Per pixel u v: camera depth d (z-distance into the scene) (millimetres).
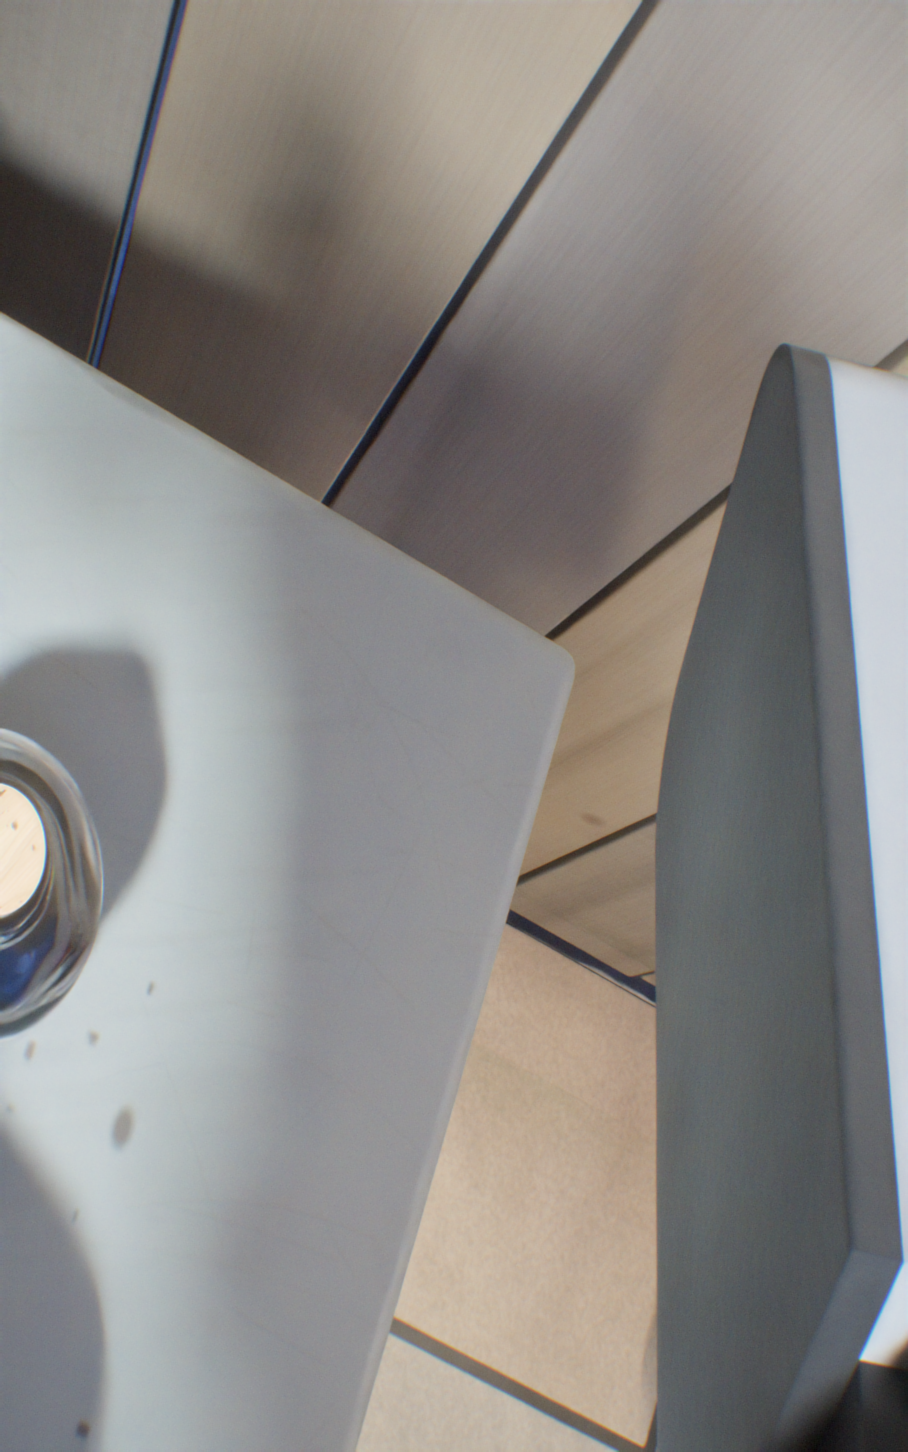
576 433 682
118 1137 417
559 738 961
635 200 548
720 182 523
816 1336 64
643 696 864
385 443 759
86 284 752
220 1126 423
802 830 74
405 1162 432
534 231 584
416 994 436
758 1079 75
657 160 528
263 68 573
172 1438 414
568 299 609
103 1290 414
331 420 762
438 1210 1287
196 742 430
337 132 585
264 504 439
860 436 84
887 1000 67
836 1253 63
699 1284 80
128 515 432
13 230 740
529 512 755
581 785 1007
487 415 701
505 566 810
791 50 467
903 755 74
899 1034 67
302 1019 430
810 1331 65
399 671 443
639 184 541
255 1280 422
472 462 739
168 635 431
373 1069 432
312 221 636
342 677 439
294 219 640
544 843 1127
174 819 427
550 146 566
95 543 429
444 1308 1281
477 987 440
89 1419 411
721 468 658
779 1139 71
